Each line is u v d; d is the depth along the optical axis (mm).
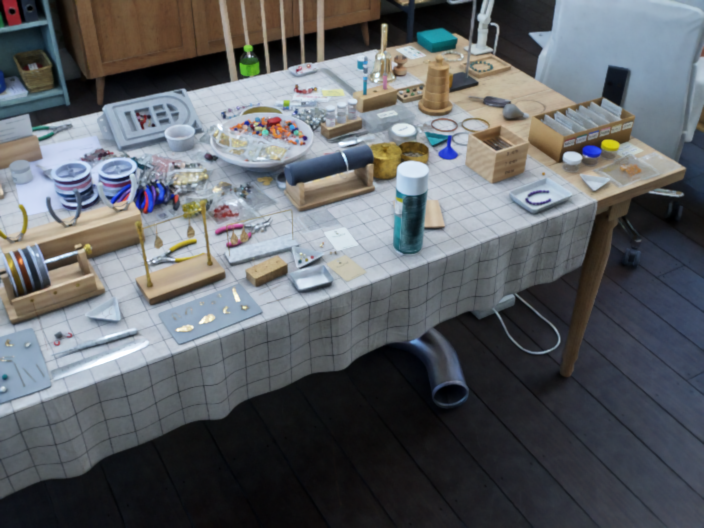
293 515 1973
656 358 2427
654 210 3073
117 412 1367
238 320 1426
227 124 1887
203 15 3662
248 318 1435
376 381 2338
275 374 1522
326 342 1548
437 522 1962
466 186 1795
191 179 1780
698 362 2415
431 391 2310
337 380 2340
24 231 1487
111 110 1932
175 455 2115
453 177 1825
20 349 1360
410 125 1957
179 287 1473
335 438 2168
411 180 1476
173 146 1891
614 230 2962
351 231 1652
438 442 2161
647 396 2303
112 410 1361
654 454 2135
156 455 2114
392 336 1648
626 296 2660
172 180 1743
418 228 1550
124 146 1892
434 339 2336
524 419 2229
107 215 1564
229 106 2091
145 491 2023
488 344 2469
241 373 1479
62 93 3665
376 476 2070
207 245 1498
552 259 1782
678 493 2036
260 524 1963
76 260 1553
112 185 1711
